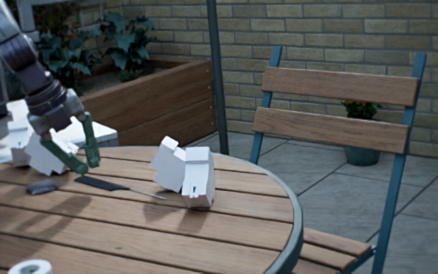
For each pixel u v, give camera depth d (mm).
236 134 3905
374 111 3167
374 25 3222
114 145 1511
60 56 3479
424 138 3237
